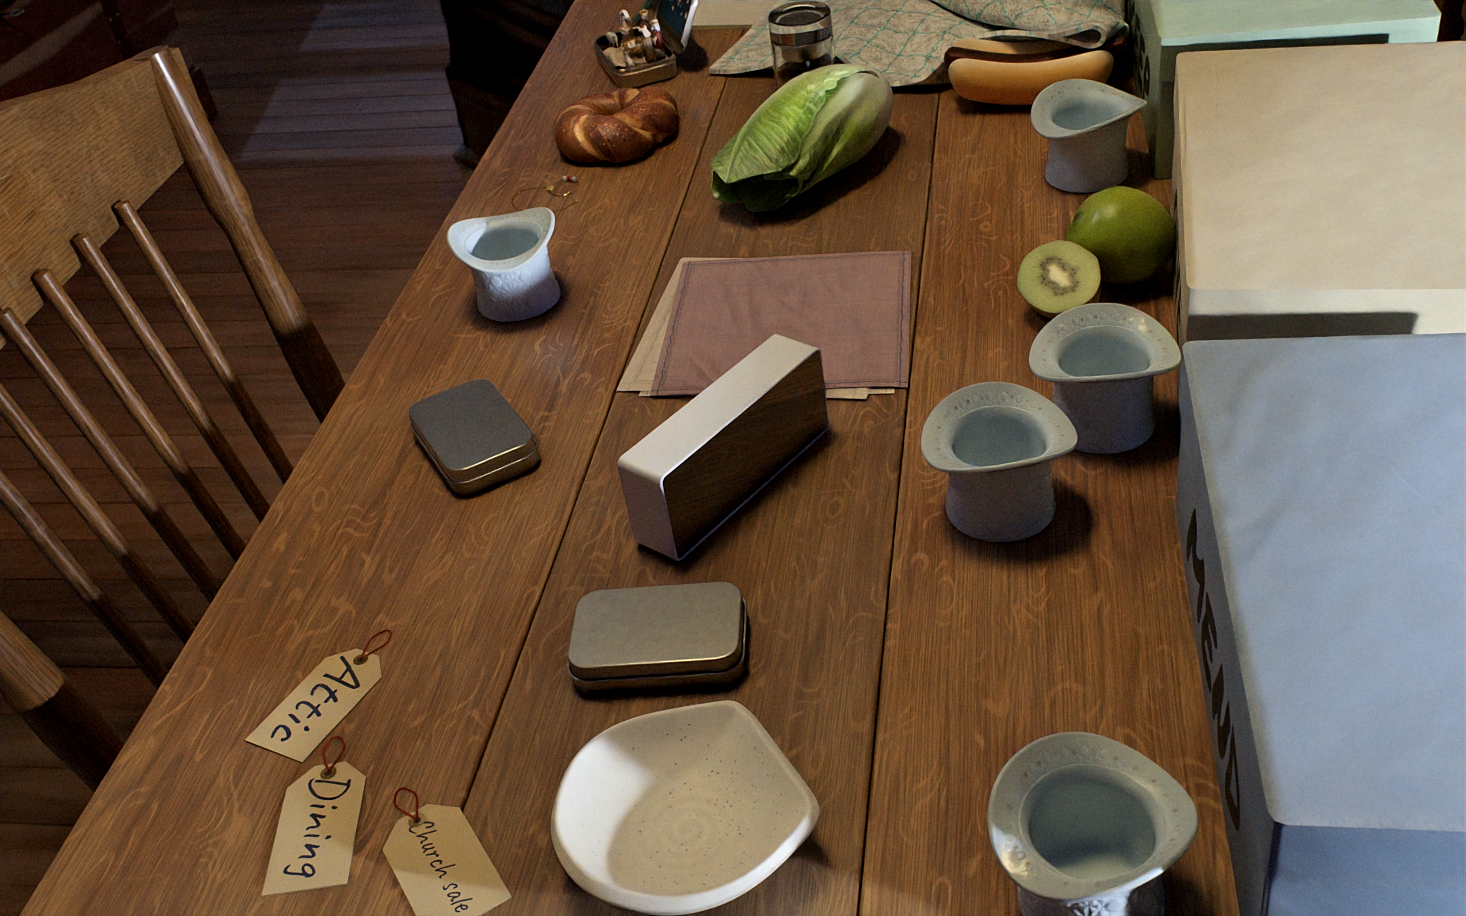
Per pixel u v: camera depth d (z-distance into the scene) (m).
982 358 0.982
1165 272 1.036
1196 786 0.694
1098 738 0.648
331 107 3.326
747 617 0.815
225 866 0.727
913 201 1.159
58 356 2.608
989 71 1.234
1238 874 0.636
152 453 2.340
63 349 2.627
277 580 0.890
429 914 0.688
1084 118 1.156
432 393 1.029
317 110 3.322
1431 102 0.941
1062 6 1.293
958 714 0.743
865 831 0.698
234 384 1.081
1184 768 0.702
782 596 0.825
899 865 0.678
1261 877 0.576
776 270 1.097
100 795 0.773
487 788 0.743
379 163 3.073
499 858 0.709
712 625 0.783
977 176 1.178
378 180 3.011
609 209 1.210
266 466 2.276
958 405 0.849
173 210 3.009
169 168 1.051
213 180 1.066
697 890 0.658
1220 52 1.035
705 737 0.722
